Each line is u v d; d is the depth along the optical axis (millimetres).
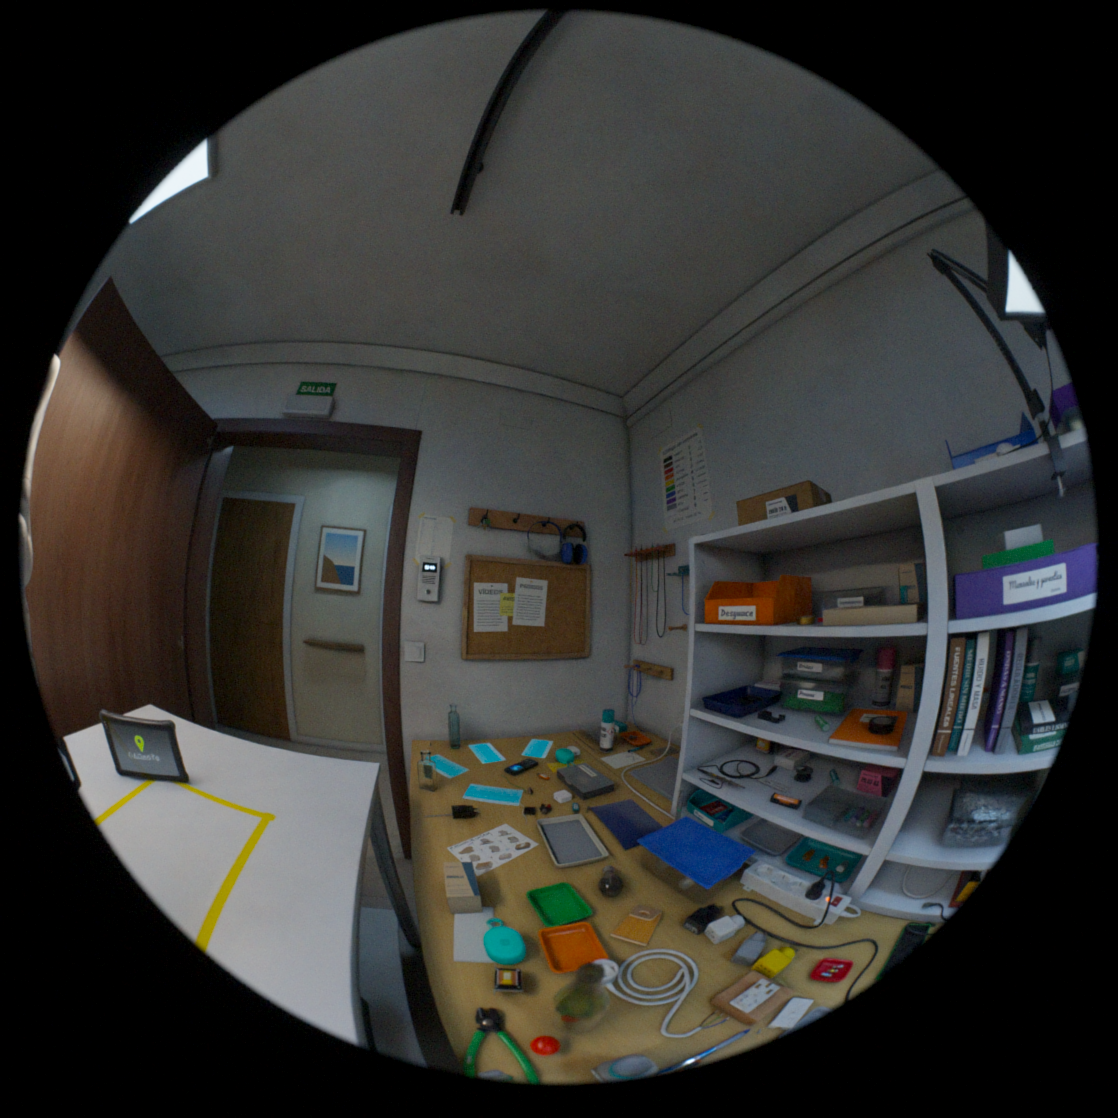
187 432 694
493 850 550
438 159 424
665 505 1493
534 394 1638
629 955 228
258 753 489
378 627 2318
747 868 402
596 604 1598
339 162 310
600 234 759
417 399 1390
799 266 660
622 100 235
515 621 1416
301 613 2071
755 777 604
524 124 337
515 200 624
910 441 485
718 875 354
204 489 919
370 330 1151
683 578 1340
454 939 250
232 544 1839
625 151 423
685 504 1365
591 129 354
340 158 296
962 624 207
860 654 588
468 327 1228
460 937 259
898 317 416
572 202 634
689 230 684
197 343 756
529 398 1622
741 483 1082
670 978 154
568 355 1436
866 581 606
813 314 708
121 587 373
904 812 184
